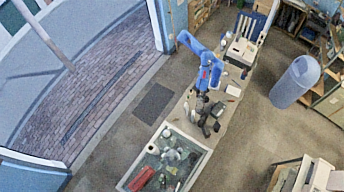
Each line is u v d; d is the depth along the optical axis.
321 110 1.995
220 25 3.444
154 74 2.904
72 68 3.161
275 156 1.940
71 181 2.071
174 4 2.321
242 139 2.146
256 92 2.487
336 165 1.600
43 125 2.648
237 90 1.518
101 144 2.349
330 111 1.843
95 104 2.734
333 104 1.714
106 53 3.393
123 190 1.185
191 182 1.171
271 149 2.002
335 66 1.354
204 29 3.412
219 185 1.882
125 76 2.969
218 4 3.712
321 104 1.920
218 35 3.267
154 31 2.741
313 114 2.127
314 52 2.490
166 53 3.079
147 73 2.936
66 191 1.988
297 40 3.028
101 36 3.777
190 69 2.869
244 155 2.030
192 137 1.357
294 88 1.757
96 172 2.130
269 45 2.998
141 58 3.155
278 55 2.838
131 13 4.160
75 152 2.316
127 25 3.854
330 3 2.018
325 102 1.828
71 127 2.554
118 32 3.747
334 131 1.886
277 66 2.703
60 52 2.712
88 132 2.476
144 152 1.337
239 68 1.661
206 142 1.320
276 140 2.052
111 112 2.614
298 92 1.755
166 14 2.297
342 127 1.790
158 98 2.638
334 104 1.697
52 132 2.547
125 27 3.816
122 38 3.589
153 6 2.202
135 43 3.420
